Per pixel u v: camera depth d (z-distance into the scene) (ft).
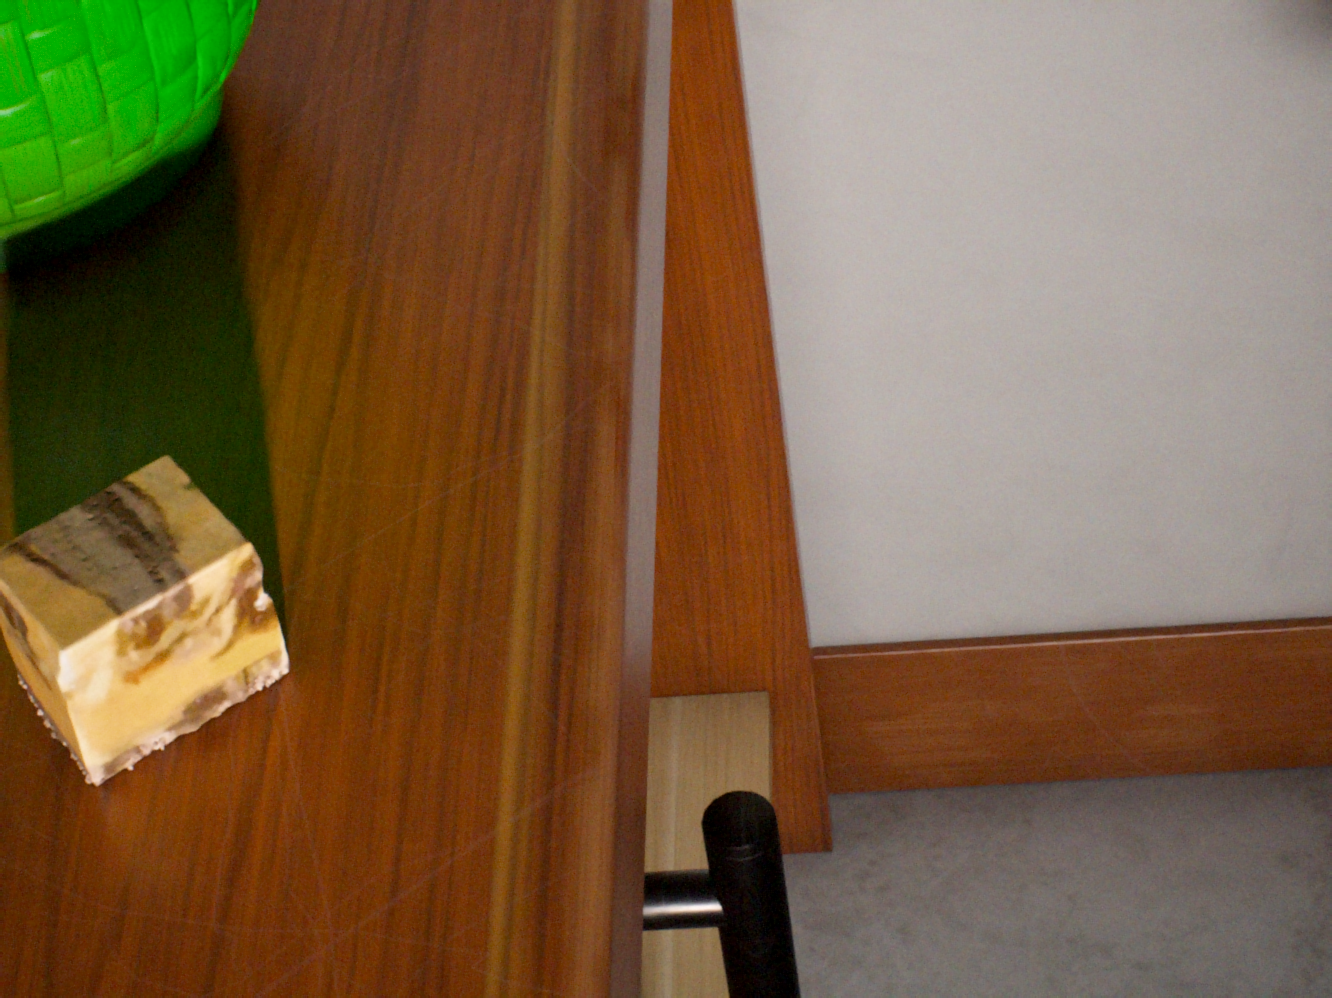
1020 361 4.649
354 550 1.521
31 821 1.429
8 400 1.617
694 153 4.222
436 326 1.620
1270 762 5.210
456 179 1.696
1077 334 4.611
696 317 4.420
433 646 1.475
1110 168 4.400
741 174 4.245
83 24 1.550
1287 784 5.205
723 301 4.399
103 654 1.397
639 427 1.618
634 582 1.551
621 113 1.723
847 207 4.457
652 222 1.752
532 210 1.673
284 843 1.406
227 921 1.380
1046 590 4.976
